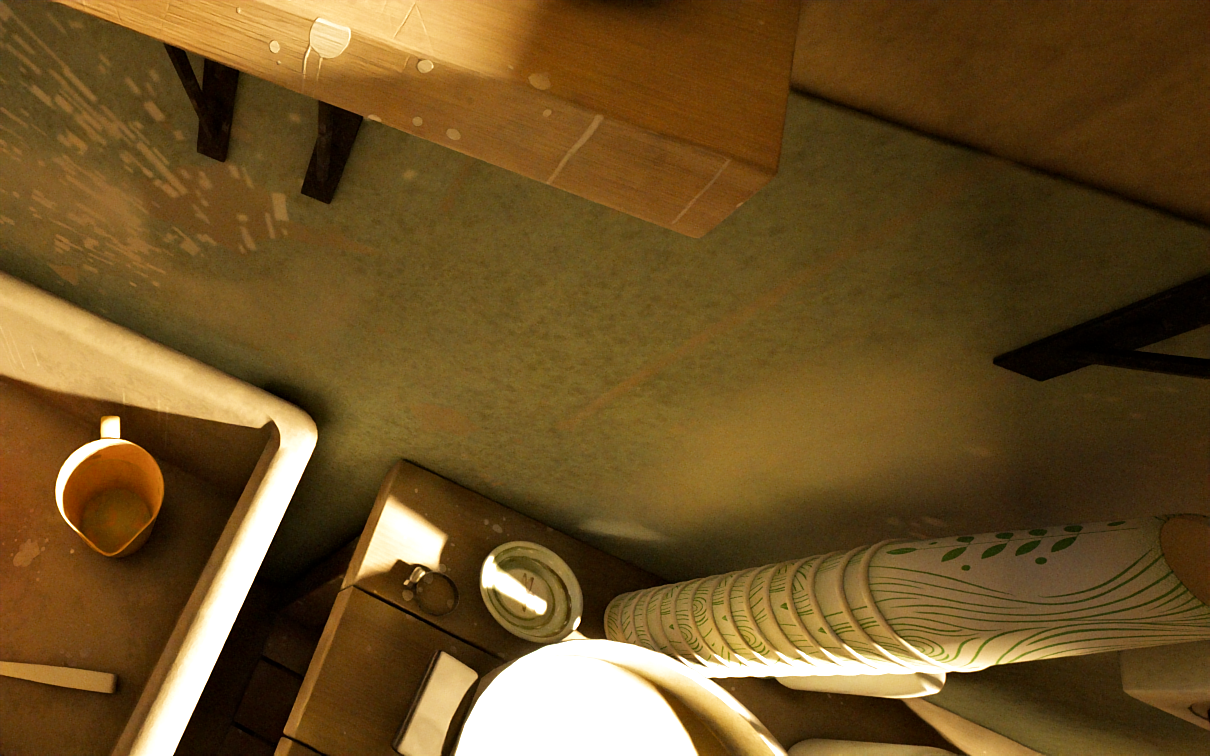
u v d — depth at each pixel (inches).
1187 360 9.24
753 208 11.39
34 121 18.60
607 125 6.01
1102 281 9.89
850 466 15.13
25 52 16.50
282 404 24.00
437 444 22.98
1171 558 10.54
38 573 30.30
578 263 14.01
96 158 18.68
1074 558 11.29
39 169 20.44
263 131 15.04
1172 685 14.55
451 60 6.22
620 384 16.40
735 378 14.59
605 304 14.57
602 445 18.74
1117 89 8.13
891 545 14.47
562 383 17.37
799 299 12.37
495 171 13.12
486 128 6.58
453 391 19.94
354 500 30.75
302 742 20.64
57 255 24.51
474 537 23.67
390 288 17.43
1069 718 19.11
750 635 17.08
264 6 6.61
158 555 30.87
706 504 18.75
